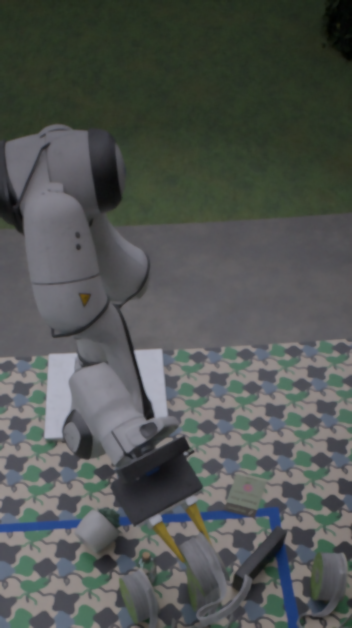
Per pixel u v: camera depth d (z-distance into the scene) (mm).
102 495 1399
